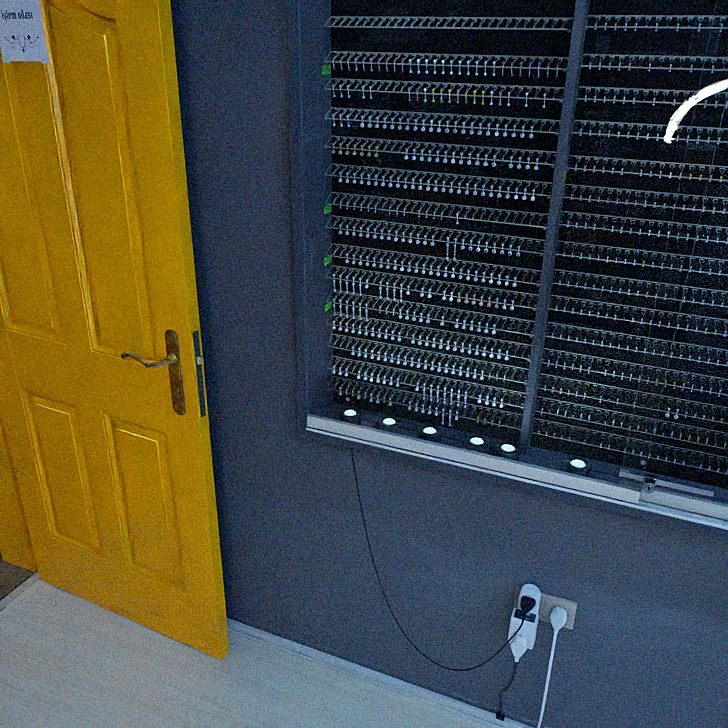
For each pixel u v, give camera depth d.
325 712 2.007
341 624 2.079
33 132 1.674
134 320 1.767
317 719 1.986
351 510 1.889
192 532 1.984
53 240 1.784
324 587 2.046
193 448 1.848
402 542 1.862
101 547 2.238
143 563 2.152
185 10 1.519
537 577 1.734
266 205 1.628
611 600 1.675
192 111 1.608
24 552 2.485
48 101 1.617
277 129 1.543
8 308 1.986
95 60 1.516
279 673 2.127
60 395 2.015
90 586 2.334
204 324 1.840
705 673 1.651
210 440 1.996
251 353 1.815
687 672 1.669
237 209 1.663
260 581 2.147
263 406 1.869
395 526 1.850
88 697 2.039
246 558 2.131
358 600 2.011
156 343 1.764
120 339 1.816
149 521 2.057
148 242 1.644
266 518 2.030
